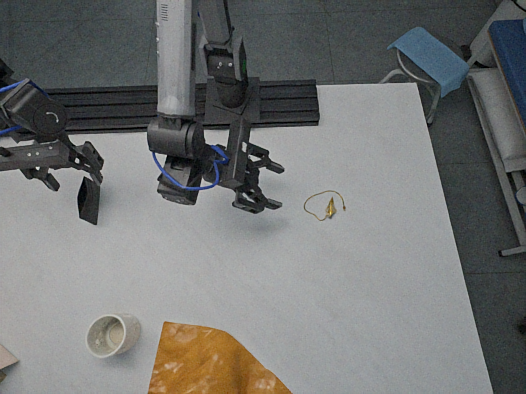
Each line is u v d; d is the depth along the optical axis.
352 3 2.180
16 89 0.439
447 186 1.678
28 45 2.065
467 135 1.790
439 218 0.715
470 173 1.704
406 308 0.646
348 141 0.790
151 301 0.656
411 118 0.813
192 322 0.640
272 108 0.780
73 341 0.630
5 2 2.208
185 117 0.447
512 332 1.418
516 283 1.494
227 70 0.648
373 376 0.602
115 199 0.739
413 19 2.120
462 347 0.619
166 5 0.399
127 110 0.782
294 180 0.753
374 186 0.745
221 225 0.714
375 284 0.664
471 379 0.599
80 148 0.590
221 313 0.646
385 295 0.656
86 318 0.645
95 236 0.707
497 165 1.566
